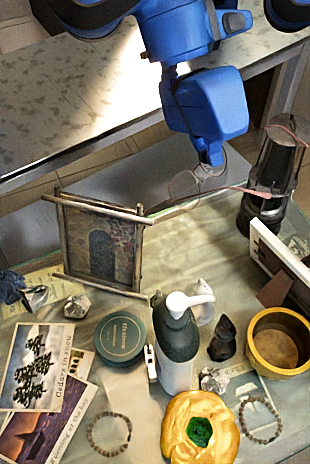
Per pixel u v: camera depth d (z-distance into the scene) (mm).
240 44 1175
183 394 666
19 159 960
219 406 653
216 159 588
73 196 702
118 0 478
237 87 489
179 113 600
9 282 787
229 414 648
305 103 1875
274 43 1175
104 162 2041
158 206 1520
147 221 671
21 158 962
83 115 1035
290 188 768
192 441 628
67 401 717
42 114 1036
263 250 768
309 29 1205
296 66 1265
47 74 1114
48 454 677
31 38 2547
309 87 1805
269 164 729
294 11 648
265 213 815
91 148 1023
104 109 1046
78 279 815
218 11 520
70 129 1010
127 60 1143
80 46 1175
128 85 1091
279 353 750
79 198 699
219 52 1158
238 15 530
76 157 1017
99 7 477
